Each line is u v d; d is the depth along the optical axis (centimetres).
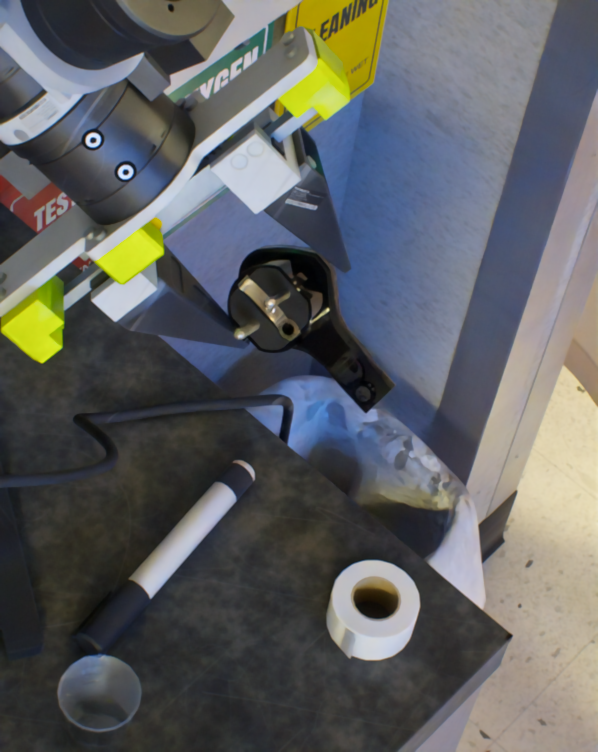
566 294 176.5
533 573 216.0
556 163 155.4
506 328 172.6
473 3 151.6
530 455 224.7
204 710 104.0
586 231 169.3
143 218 75.5
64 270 119.2
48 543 108.5
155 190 75.1
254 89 75.4
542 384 190.1
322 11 144.3
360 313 187.7
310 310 80.7
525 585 215.0
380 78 164.9
